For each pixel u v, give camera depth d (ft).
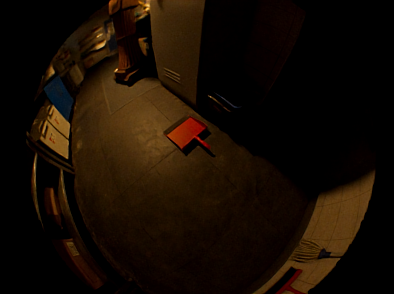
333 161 1.636
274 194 2.025
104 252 1.022
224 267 1.310
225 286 1.021
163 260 1.306
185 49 1.394
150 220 1.652
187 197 1.915
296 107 3.743
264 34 1.035
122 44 1.856
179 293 0.855
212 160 2.255
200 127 2.557
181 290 0.922
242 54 1.851
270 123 2.904
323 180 1.790
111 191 1.751
